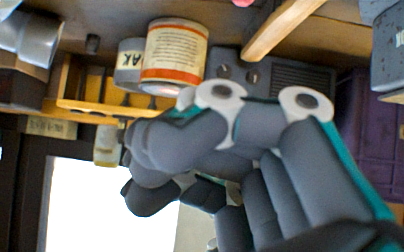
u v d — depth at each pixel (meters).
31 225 0.822
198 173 0.074
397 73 0.235
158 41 0.398
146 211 0.064
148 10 0.382
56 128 0.752
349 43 0.392
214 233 1.340
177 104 0.057
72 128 0.783
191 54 0.400
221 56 0.483
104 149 0.746
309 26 0.364
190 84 0.400
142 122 0.050
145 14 0.396
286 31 0.301
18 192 0.848
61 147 0.839
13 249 0.835
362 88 0.472
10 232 0.827
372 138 0.465
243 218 0.070
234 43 0.465
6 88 0.556
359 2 0.261
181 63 0.393
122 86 0.561
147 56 0.408
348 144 0.473
